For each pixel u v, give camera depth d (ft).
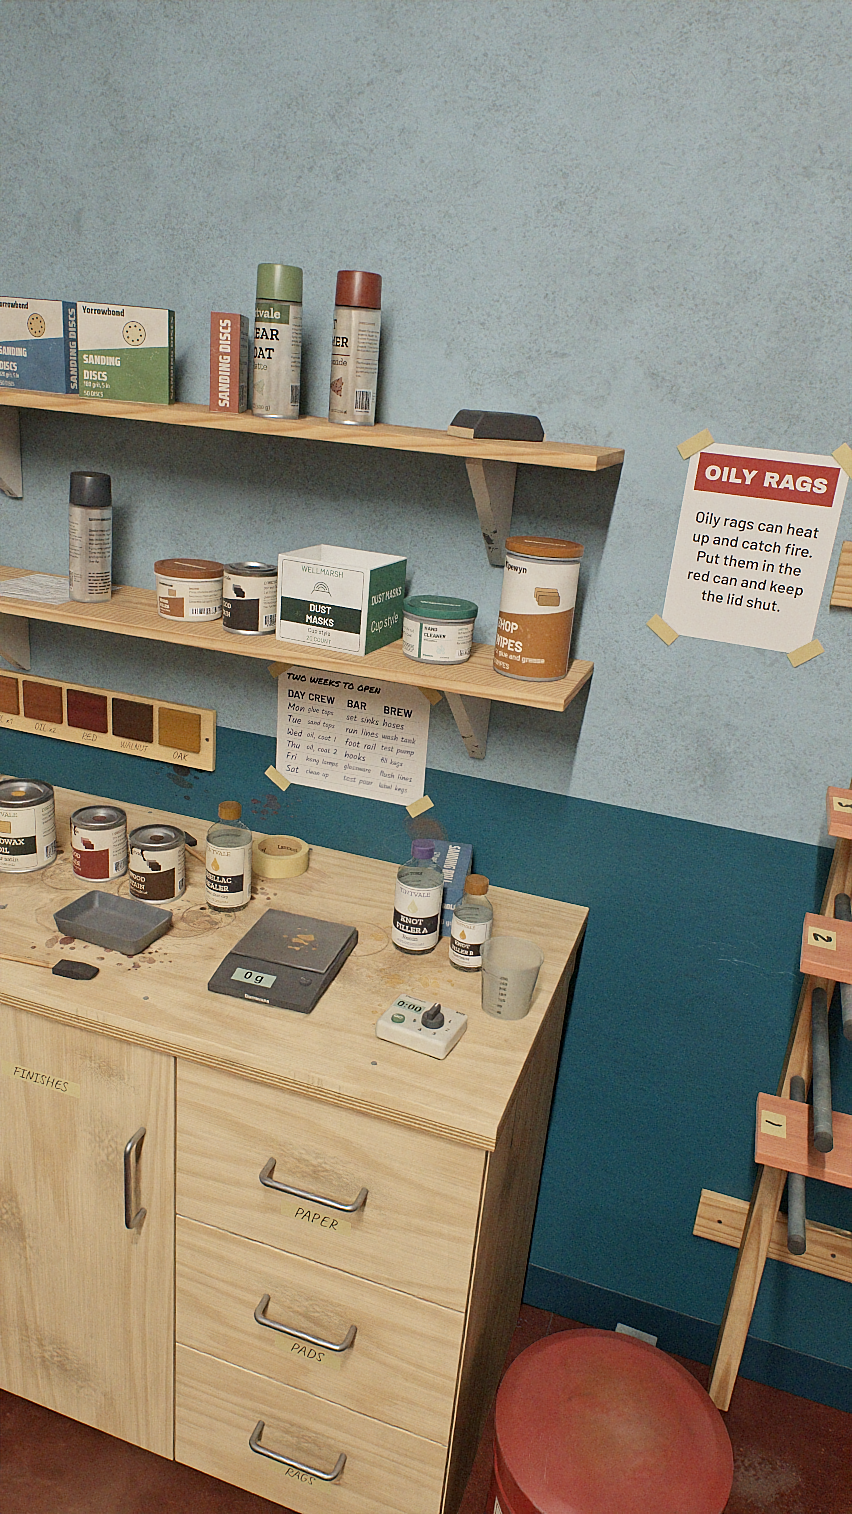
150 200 5.411
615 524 5.149
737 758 5.302
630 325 4.858
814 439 4.755
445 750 5.810
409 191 4.992
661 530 5.088
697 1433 4.584
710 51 4.438
